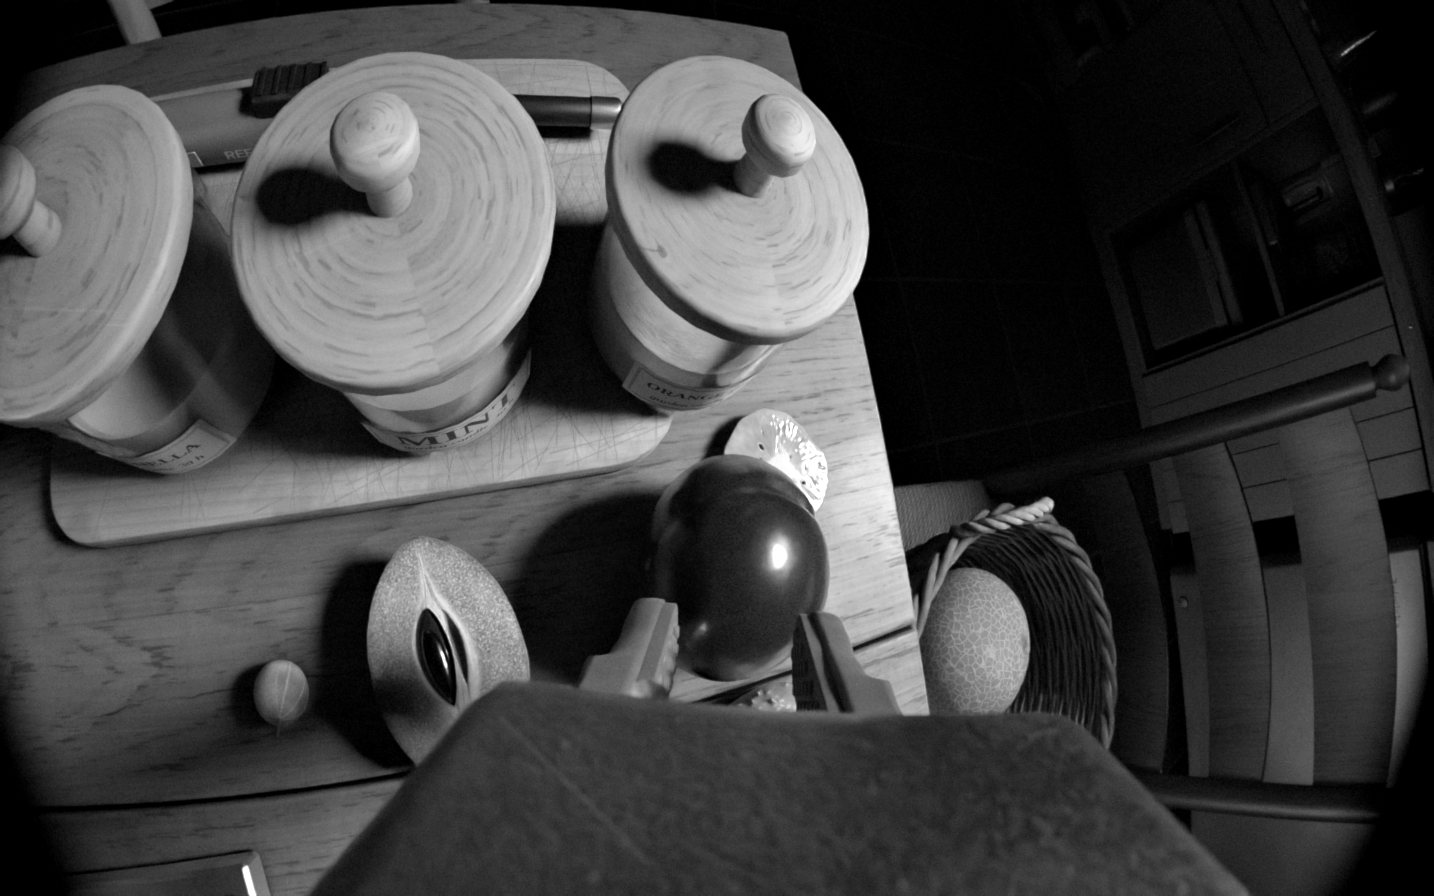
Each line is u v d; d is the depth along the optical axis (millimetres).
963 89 1588
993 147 1576
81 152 88
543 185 128
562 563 211
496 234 122
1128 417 1572
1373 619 315
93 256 87
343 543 184
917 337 1294
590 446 207
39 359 79
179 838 140
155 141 96
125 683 144
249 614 167
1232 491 439
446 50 234
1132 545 544
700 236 140
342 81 115
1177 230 1420
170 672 152
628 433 213
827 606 245
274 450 168
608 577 216
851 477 261
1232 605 443
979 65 1661
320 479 172
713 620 161
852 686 94
